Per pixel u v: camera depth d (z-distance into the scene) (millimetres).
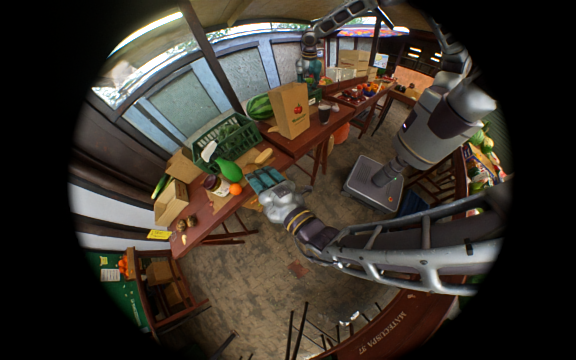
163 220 412
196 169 584
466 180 219
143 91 203
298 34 2376
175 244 392
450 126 164
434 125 231
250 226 1223
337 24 148
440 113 180
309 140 541
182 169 510
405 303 153
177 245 388
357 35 1387
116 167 251
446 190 647
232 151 649
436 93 190
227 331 451
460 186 256
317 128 582
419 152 367
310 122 622
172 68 239
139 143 328
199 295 734
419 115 291
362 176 1018
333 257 136
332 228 211
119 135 203
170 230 442
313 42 247
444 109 156
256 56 2528
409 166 1215
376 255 75
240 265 981
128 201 368
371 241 102
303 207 265
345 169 1398
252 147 646
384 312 179
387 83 927
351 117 726
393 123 1745
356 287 681
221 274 923
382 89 874
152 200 496
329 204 1211
